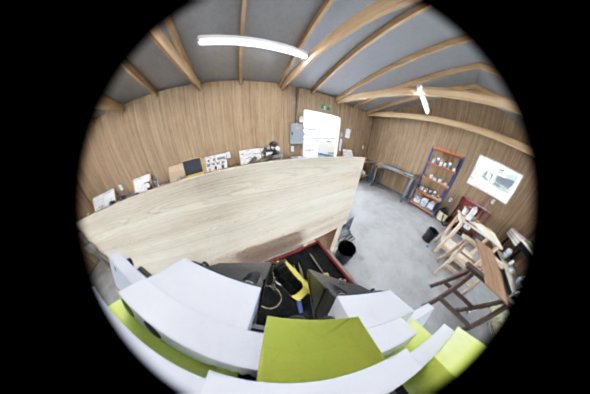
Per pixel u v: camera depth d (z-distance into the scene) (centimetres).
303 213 49.5
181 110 92.3
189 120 108.9
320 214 56.6
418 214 215.6
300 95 182.3
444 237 117.7
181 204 21.1
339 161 44.6
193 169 132.4
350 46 73.3
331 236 90.5
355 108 260.6
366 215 211.9
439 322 39.9
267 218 40.5
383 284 96.7
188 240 26.2
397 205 249.7
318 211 54.4
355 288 5.8
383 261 123.4
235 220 33.6
